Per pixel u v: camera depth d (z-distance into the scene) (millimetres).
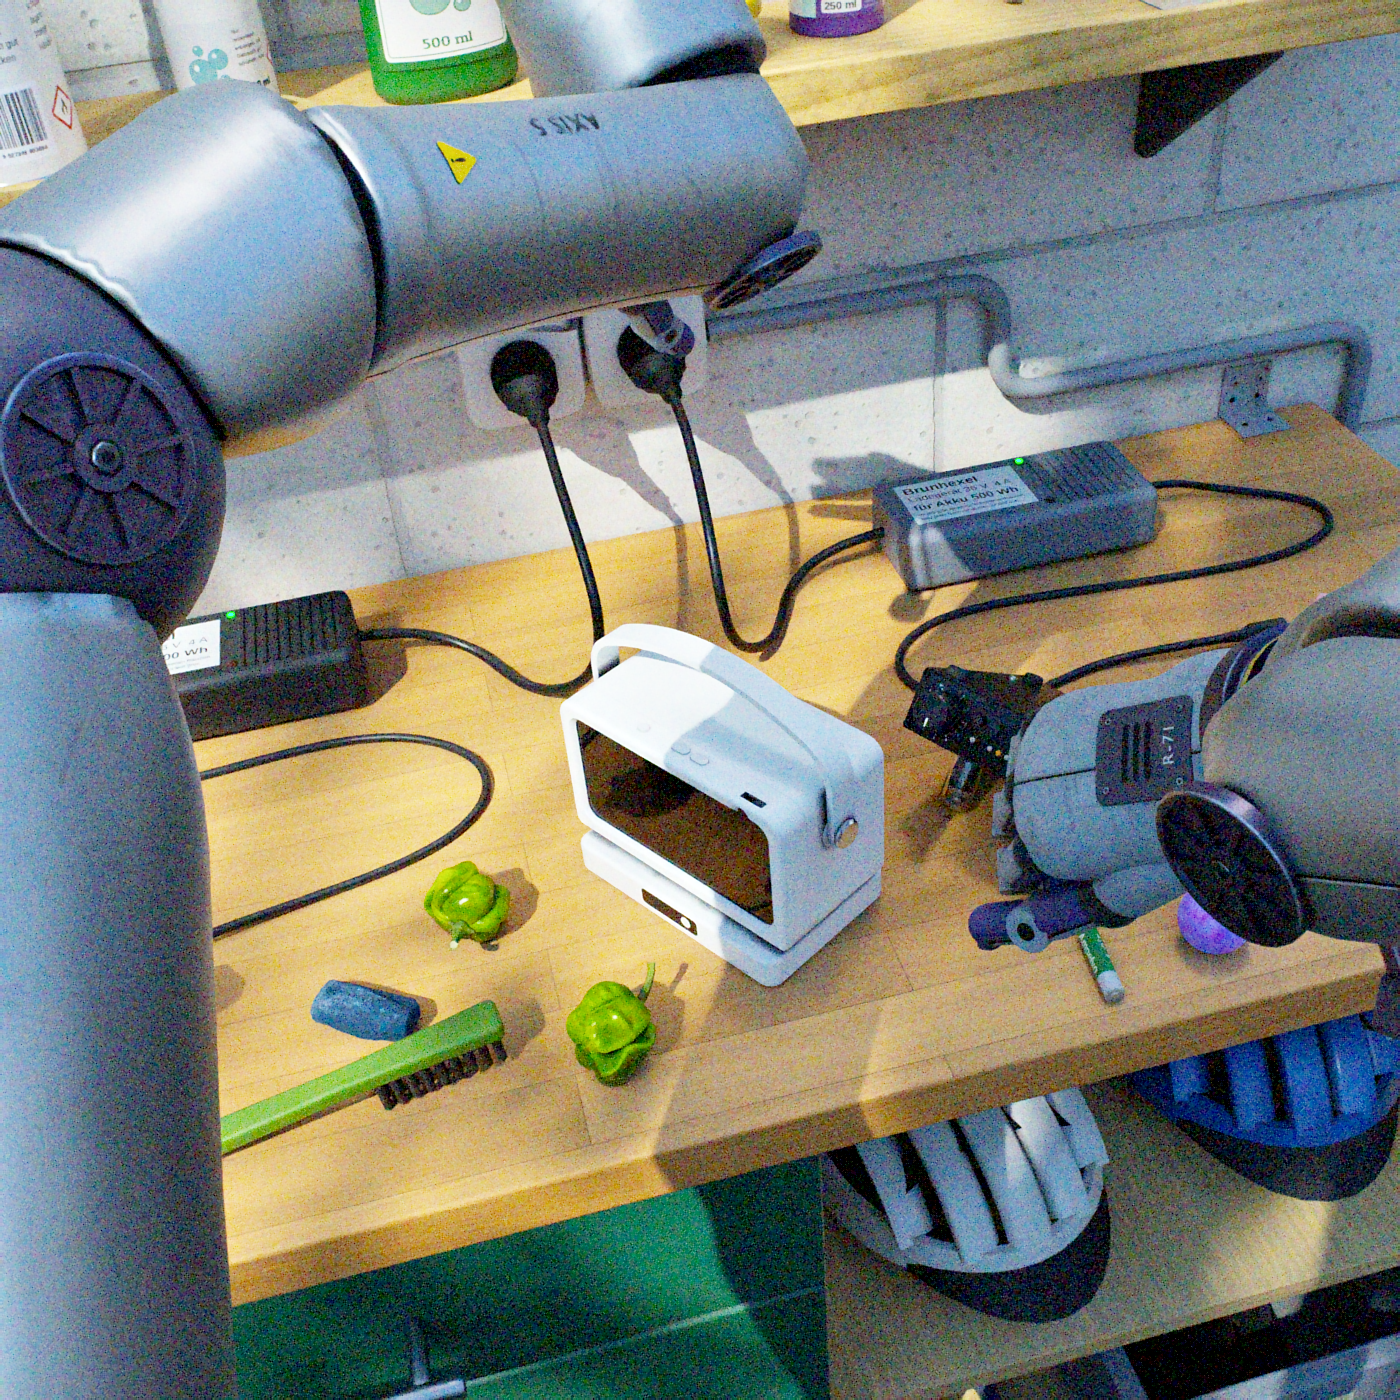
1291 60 1036
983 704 797
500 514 1093
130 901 297
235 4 783
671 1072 737
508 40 818
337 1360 759
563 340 1003
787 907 737
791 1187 766
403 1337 761
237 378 321
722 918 787
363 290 349
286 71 887
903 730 925
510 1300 765
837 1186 1040
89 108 856
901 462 1150
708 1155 712
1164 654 964
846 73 787
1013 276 1081
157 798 303
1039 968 771
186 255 316
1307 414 1186
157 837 303
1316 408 1193
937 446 1150
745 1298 817
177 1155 306
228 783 932
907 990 766
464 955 807
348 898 846
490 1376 804
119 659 295
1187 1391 1281
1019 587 1033
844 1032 749
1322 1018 770
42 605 284
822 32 857
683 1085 731
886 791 883
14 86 727
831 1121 720
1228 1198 1073
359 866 866
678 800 761
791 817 712
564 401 1029
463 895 786
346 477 1047
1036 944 586
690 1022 760
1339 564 1027
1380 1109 1052
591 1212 716
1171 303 1126
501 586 1080
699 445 1099
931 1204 1084
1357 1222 1052
